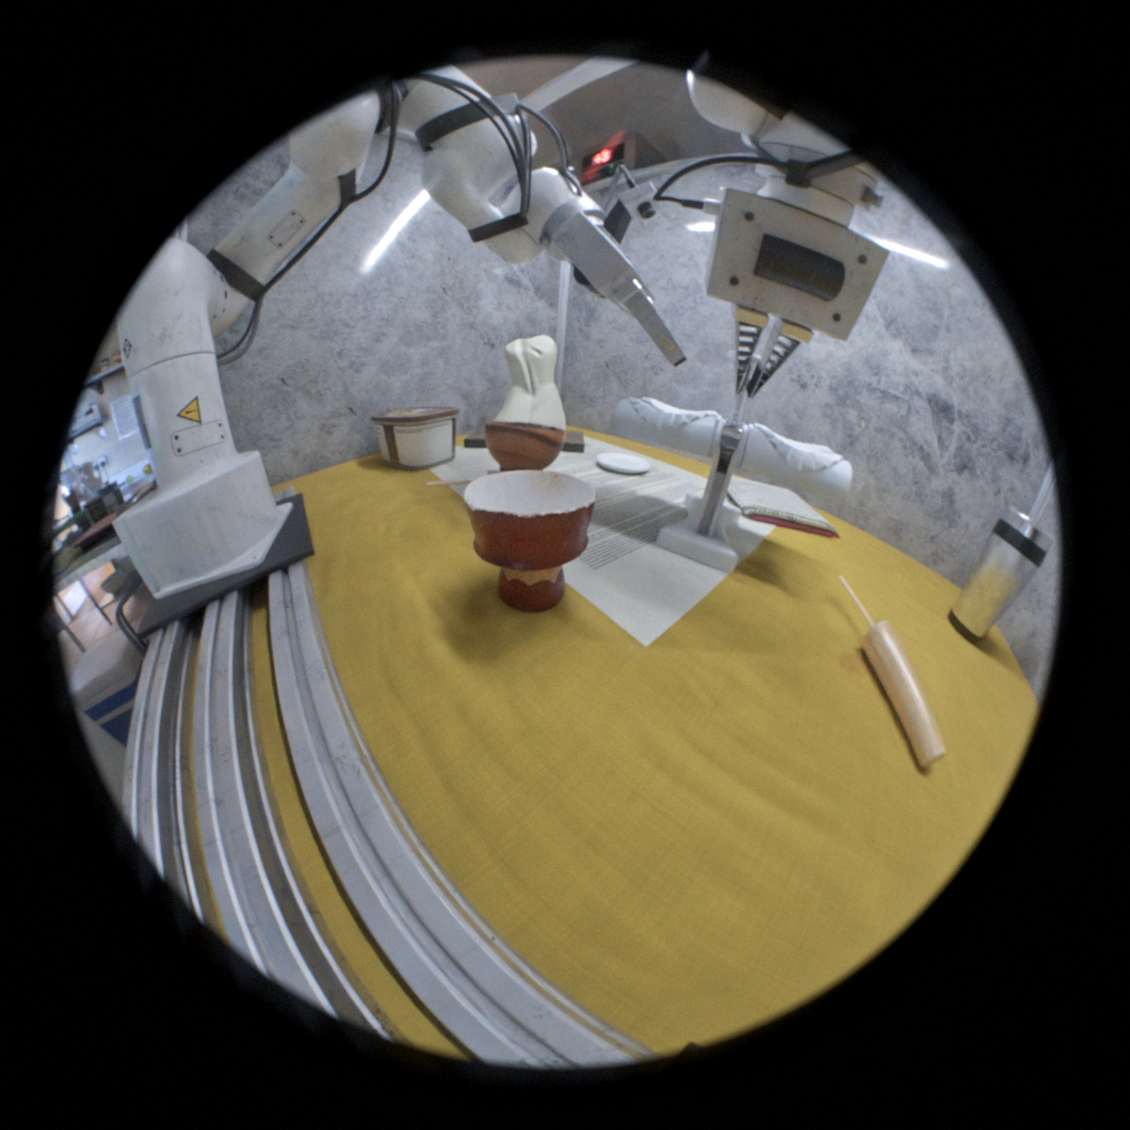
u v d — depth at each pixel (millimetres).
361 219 270
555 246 216
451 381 597
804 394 407
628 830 98
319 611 189
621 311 585
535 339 502
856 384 327
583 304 639
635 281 195
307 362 365
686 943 54
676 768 122
